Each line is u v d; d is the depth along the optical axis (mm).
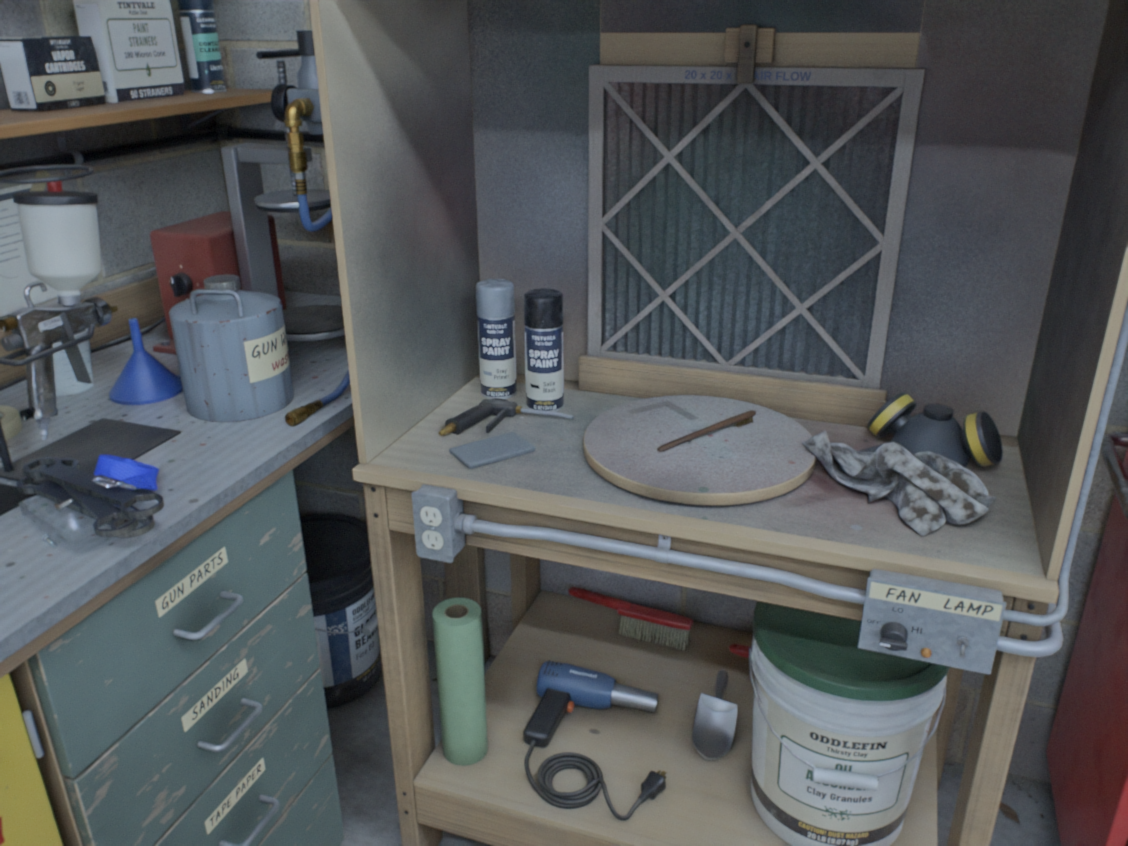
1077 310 1127
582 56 1461
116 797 1114
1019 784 1906
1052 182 1305
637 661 1920
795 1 1328
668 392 1593
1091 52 1231
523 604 2080
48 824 1052
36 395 1202
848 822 1425
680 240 1505
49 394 1216
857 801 1404
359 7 1211
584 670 1786
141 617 1114
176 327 1367
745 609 1996
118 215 1762
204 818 1280
